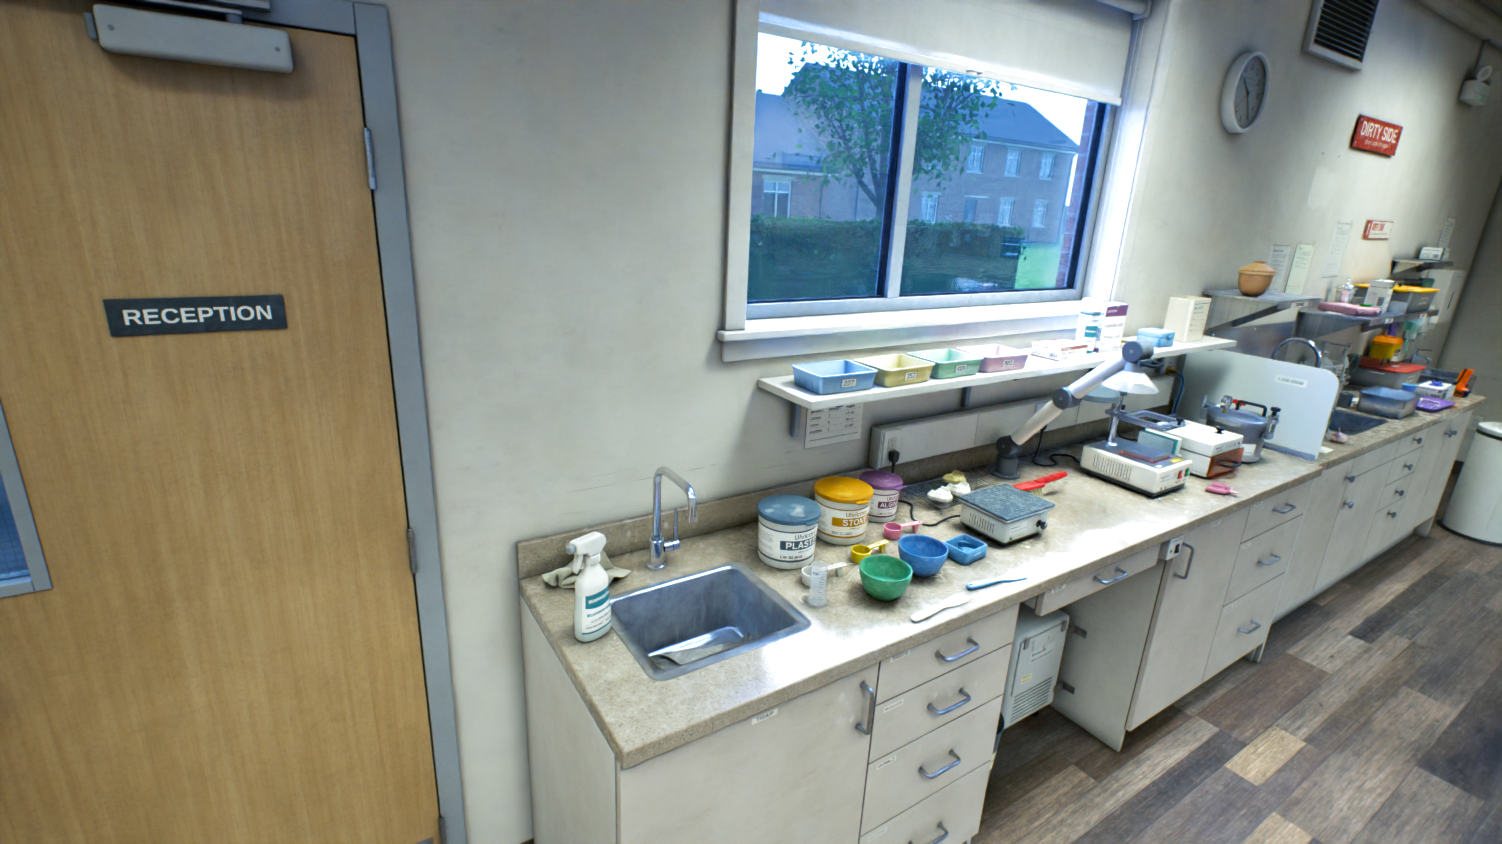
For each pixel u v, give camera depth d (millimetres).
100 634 1239
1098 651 2470
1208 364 3063
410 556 1491
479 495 1559
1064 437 2779
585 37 1421
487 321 1467
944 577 1756
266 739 1441
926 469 2361
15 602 1164
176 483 1240
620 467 1736
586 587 1397
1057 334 2598
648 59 1502
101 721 1276
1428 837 2174
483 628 1652
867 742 1568
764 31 1723
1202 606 2465
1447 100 4100
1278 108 3041
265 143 1180
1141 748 2478
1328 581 3391
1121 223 2645
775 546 1737
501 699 1730
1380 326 4274
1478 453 4266
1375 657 3076
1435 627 3334
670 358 1730
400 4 1239
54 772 1257
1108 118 2599
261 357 1259
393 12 1236
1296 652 3083
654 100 1533
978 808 1949
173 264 1157
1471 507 4299
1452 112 4197
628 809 1225
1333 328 3677
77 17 1023
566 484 1668
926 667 1616
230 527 1304
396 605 1513
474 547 1585
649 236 1613
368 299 1326
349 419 1364
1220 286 3192
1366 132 3572
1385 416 3485
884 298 2229
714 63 1586
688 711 1255
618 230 1569
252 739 1426
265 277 1230
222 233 1181
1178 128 2665
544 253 1493
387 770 1605
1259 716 2670
